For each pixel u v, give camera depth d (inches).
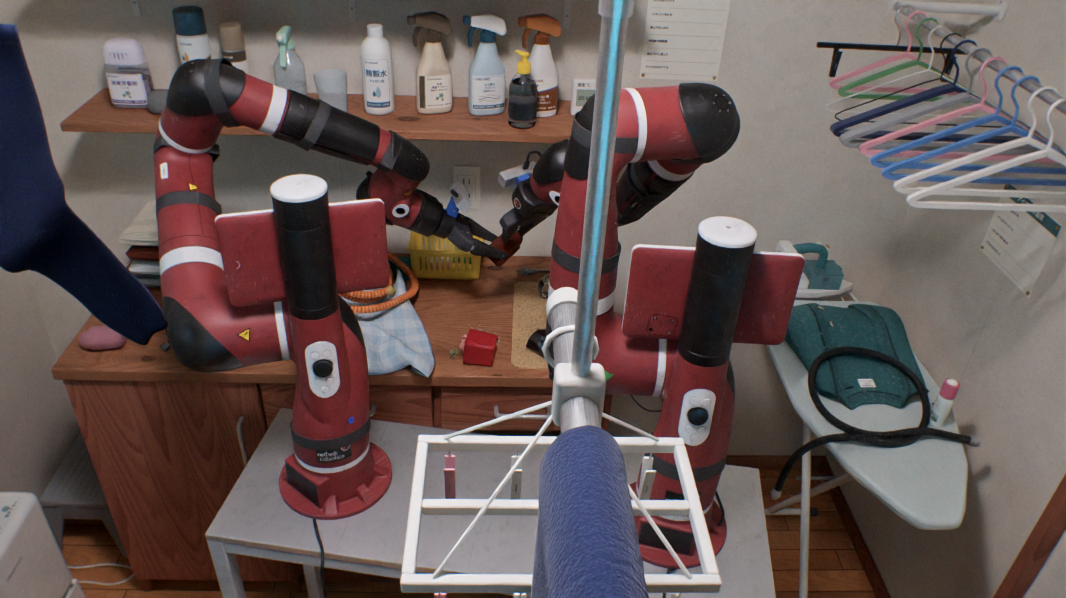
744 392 98.30
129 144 78.01
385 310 74.80
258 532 55.36
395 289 75.42
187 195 55.66
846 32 74.14
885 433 65.00
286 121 56.41
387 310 74.62
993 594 68.79
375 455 61.55
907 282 84.74
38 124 28.07
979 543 71.05
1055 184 55.18
